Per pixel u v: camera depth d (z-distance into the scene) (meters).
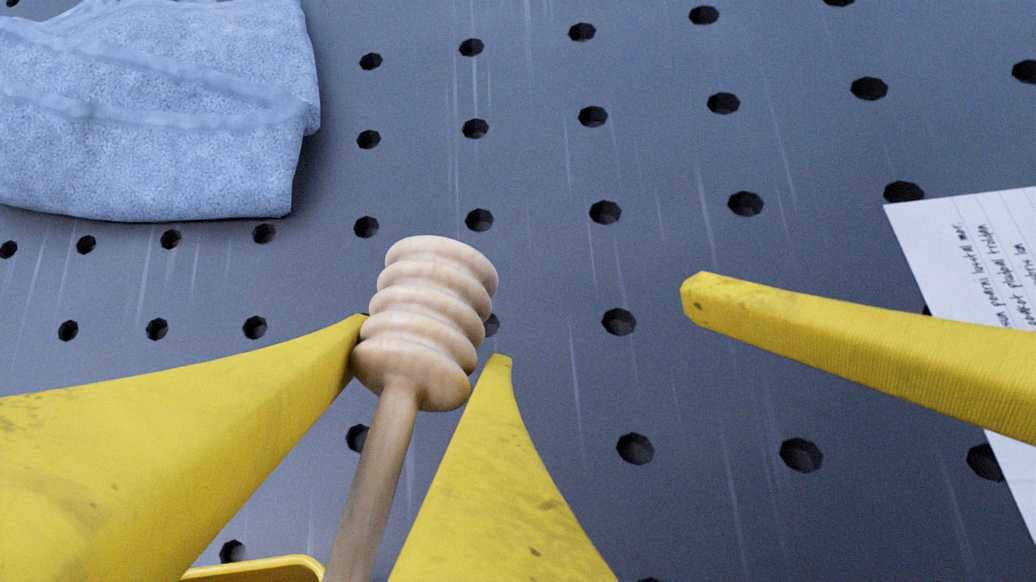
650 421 0.307
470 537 0.077
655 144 0.358
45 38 0.457
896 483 0.272
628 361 0.320
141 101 0.436
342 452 0.345
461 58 0.418
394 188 0.396
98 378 0.407
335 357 0.132
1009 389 0.090
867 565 0.265
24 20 0.482
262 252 0.406
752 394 0.299
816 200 0.323
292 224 0.408
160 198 0.422
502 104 0.396
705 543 0.283
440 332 0.132
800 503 0.279
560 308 0.339
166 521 0.080
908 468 0.272
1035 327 0.277
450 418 0.335
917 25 0.340
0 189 0.456
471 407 0.114
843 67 0.343
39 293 0.447
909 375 0.099
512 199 0.370
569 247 0.350
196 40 0.443
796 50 0.354
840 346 0.103
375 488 0.125
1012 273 0.287
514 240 0.361
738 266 0.322
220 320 0.397
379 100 0.424
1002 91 0.316
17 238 0.472
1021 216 0.294
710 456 0.295
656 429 0.305
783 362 0.300
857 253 0.308
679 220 0.339
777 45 0.359
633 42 0.386
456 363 0.133
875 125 0.328
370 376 0.139
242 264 0.407
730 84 0.358
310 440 0.352
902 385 0.102
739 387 0.302
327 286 0.384
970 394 0.095
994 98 0.316
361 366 0.138
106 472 0.078
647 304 0.328
